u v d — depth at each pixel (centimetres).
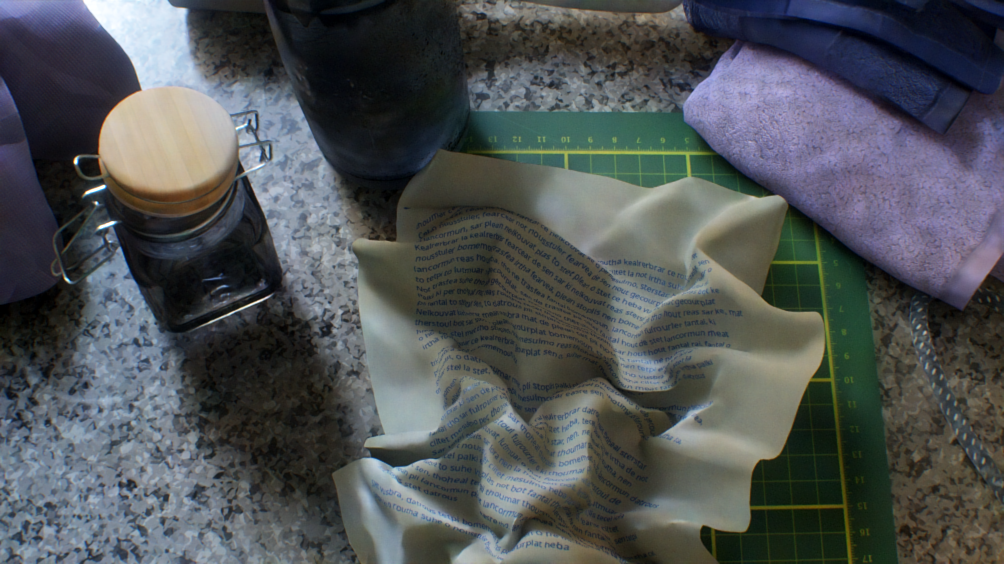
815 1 51.2
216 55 56.6
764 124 51.4
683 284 51.0
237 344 50.7
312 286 51.8
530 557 42.9
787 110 51.3
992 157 50.9
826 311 51.2
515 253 49.7
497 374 49.4
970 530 47.6
